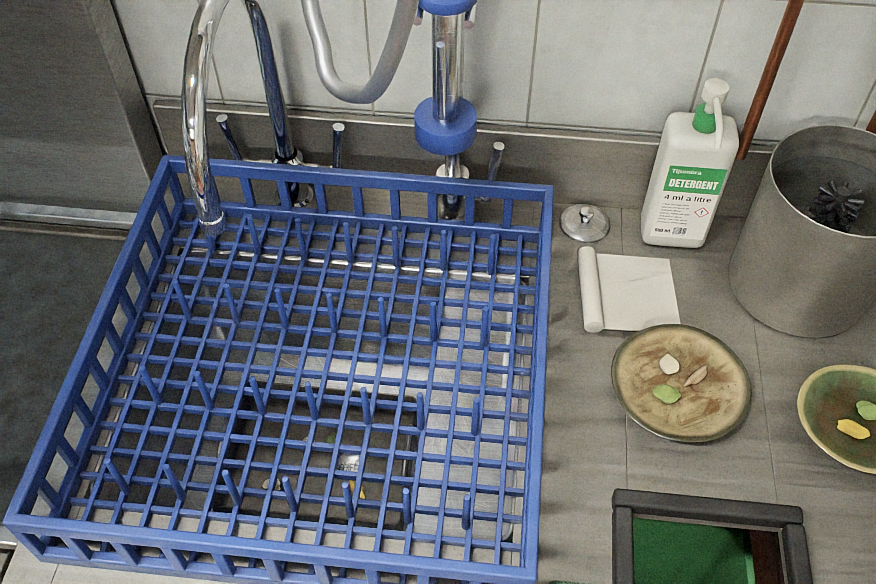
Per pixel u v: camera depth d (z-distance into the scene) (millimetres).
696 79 1046
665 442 981
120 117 1104
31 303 1211
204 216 860
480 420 982
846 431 975
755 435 987
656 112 1092
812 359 1050
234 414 985
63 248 1273
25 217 1195
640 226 1180
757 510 909
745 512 908
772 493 944
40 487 865
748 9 966
